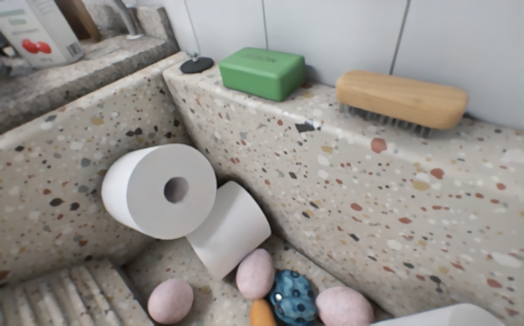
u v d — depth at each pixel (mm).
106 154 359
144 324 327
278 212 398
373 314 327
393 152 191
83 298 336
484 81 188
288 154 283
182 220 319
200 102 348
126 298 355
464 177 166
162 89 390
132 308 343
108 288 361
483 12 166
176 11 384
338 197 269
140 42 433
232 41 342
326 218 312
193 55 345
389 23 206
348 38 235
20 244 316
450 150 181
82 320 306
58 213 338
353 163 224
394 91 189
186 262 450
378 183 219
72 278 359
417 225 218
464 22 175
